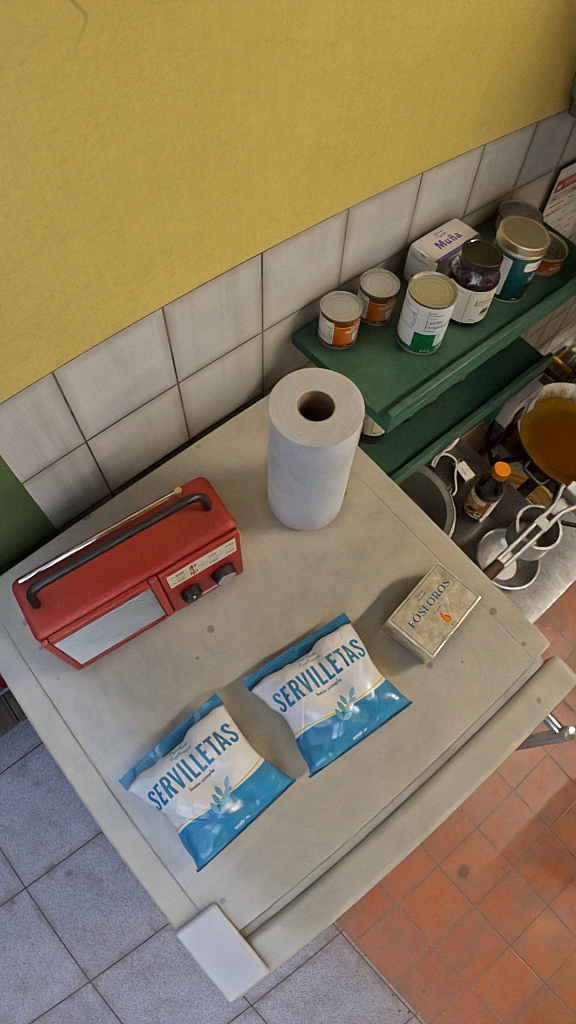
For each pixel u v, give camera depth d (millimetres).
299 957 1842
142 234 589
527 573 1511
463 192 934
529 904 1915
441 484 1424
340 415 658
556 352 2306
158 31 427
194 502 652
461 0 593
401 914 1908
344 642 733
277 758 713
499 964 1825
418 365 899
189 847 636
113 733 720
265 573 816
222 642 774
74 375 677
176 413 879
